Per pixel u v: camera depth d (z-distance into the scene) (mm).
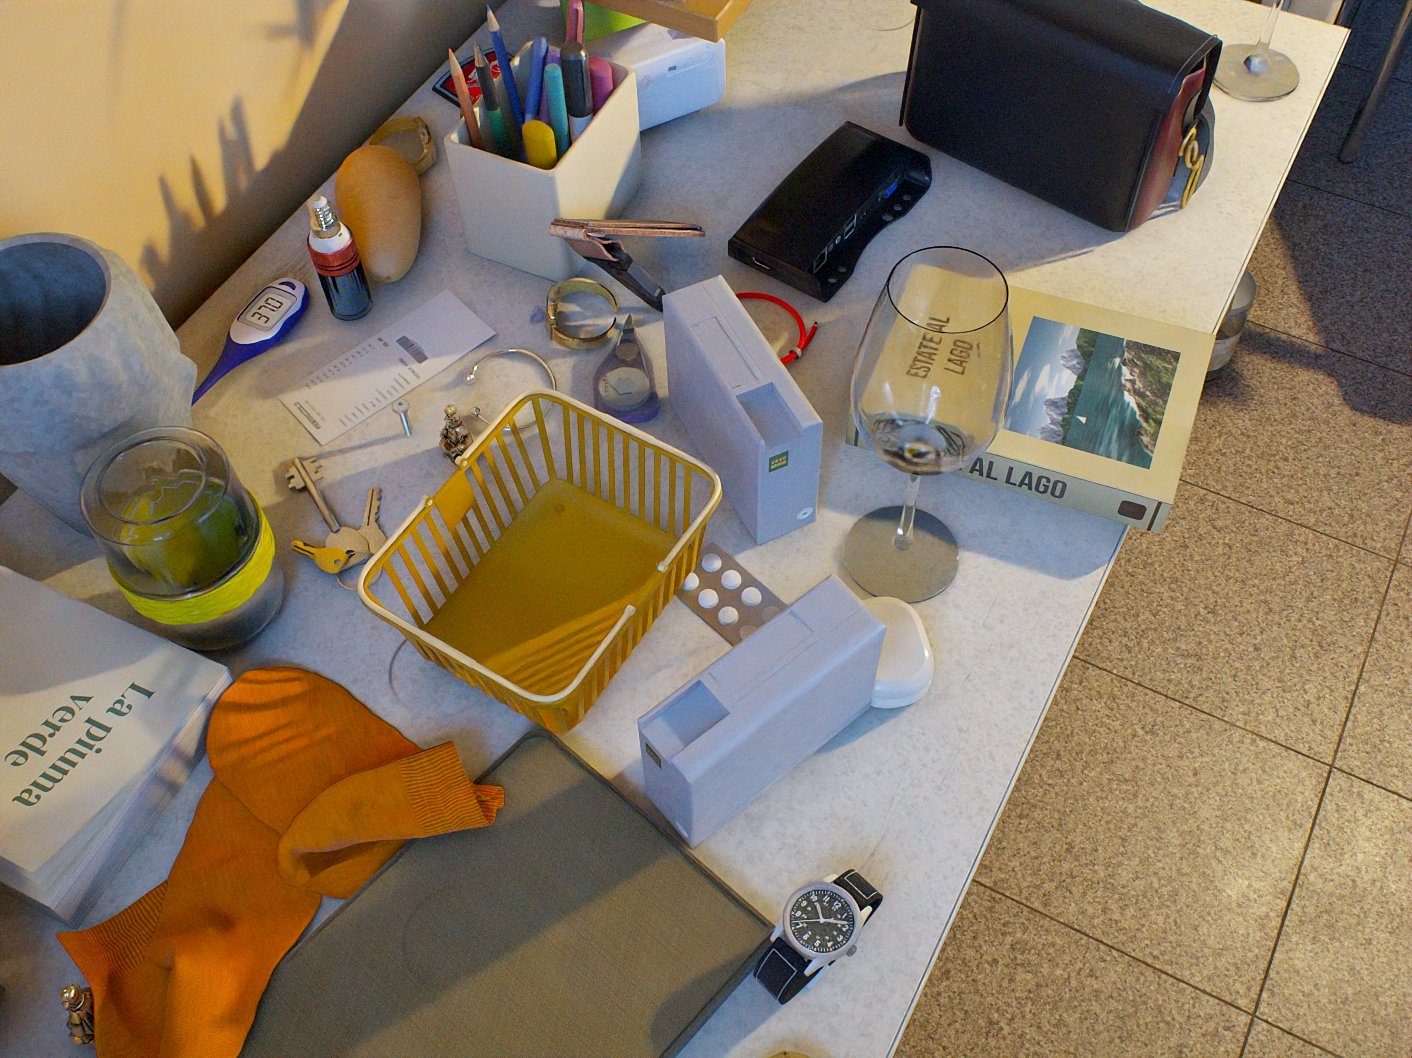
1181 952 1460
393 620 733
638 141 1001
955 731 779
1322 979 1441
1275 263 2022
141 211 914
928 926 716
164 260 950
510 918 708
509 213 945
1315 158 2146
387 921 708
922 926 717
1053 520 858
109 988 690
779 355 939
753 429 776
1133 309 956
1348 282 1997
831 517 863
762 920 703
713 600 827
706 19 947
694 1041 687
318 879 726
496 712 792
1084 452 847
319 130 1043
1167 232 997
